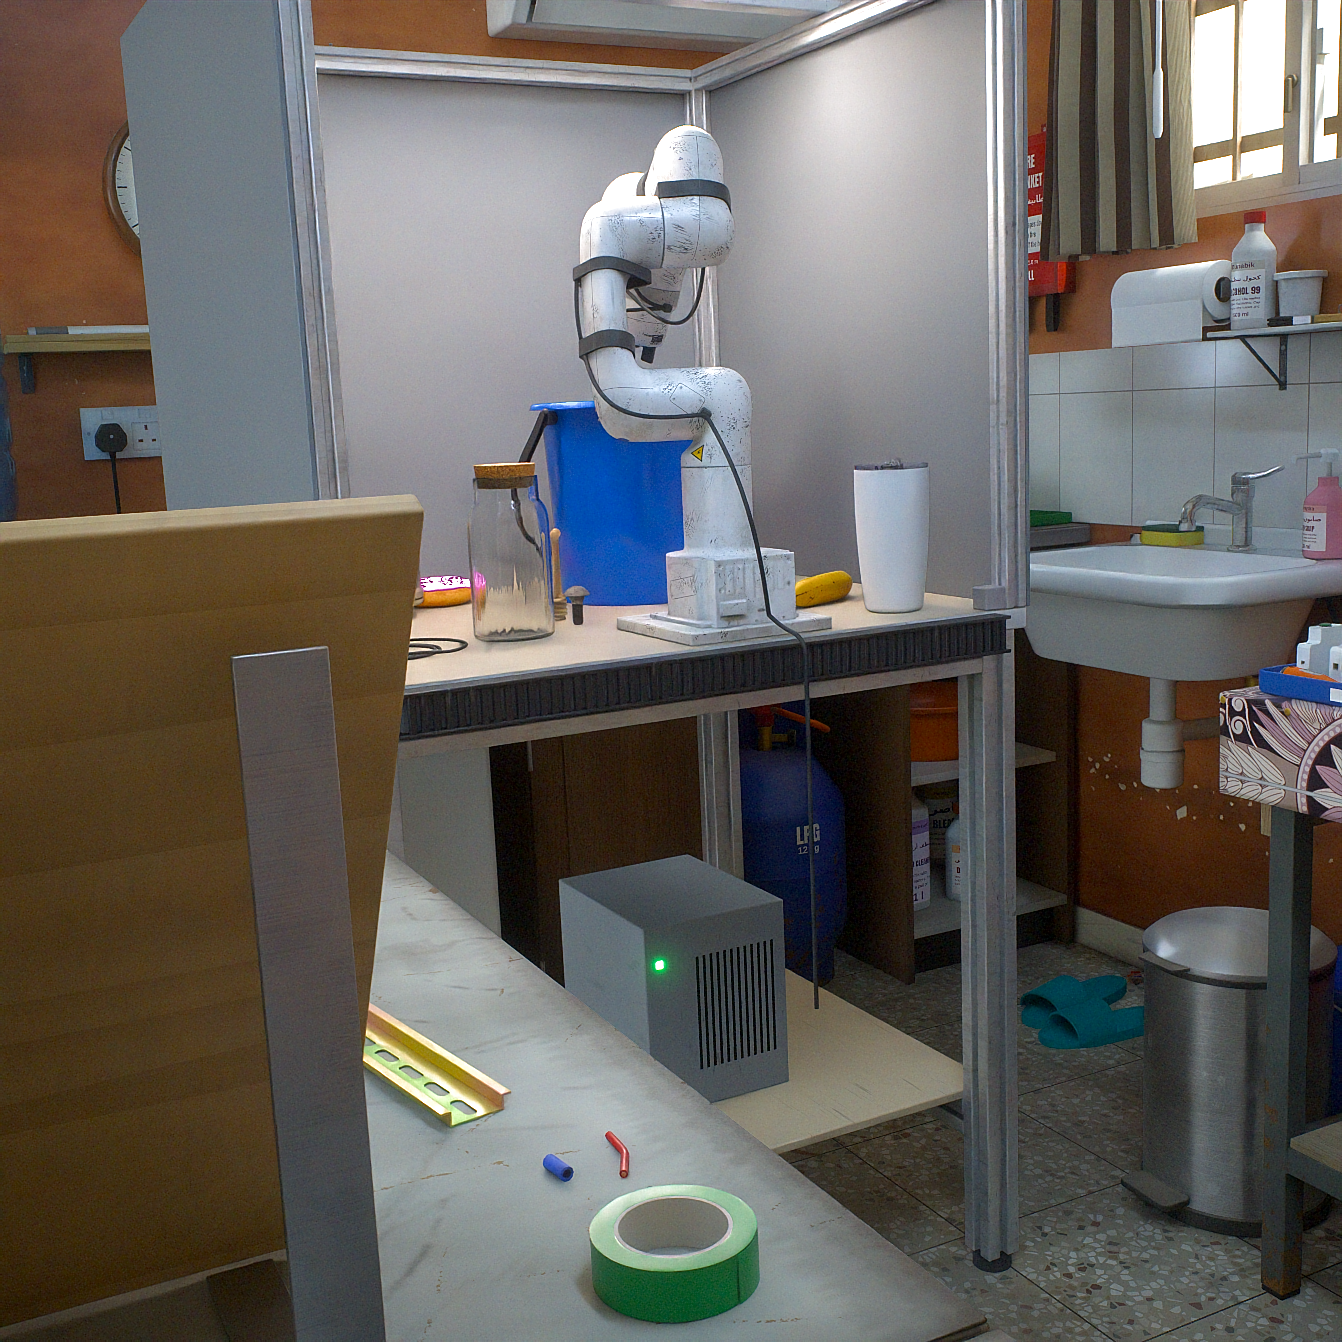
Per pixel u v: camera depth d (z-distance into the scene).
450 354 2.272
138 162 1.999
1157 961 2.074
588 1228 0.586
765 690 1.732
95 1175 0.505
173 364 1.957
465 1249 0.575
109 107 2.589
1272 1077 1.895
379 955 0.895
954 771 3.035
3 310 2.558
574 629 1.860
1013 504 1.858
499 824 2.732
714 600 1.707
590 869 2.643
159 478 2.703
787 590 1.748
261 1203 0.552
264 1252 0.572
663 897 2.048
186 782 0.420
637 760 2.656
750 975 2.009
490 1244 0.578
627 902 2.034
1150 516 2.881
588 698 1.586
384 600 0.410
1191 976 2.047
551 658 1.650
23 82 2.526
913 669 1.825
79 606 0.373
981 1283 1.995
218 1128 0.516
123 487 2.678
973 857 1.945
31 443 2.603
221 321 1.699
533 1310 0.534
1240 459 2.677
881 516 1.840
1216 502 2.564
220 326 1.706
